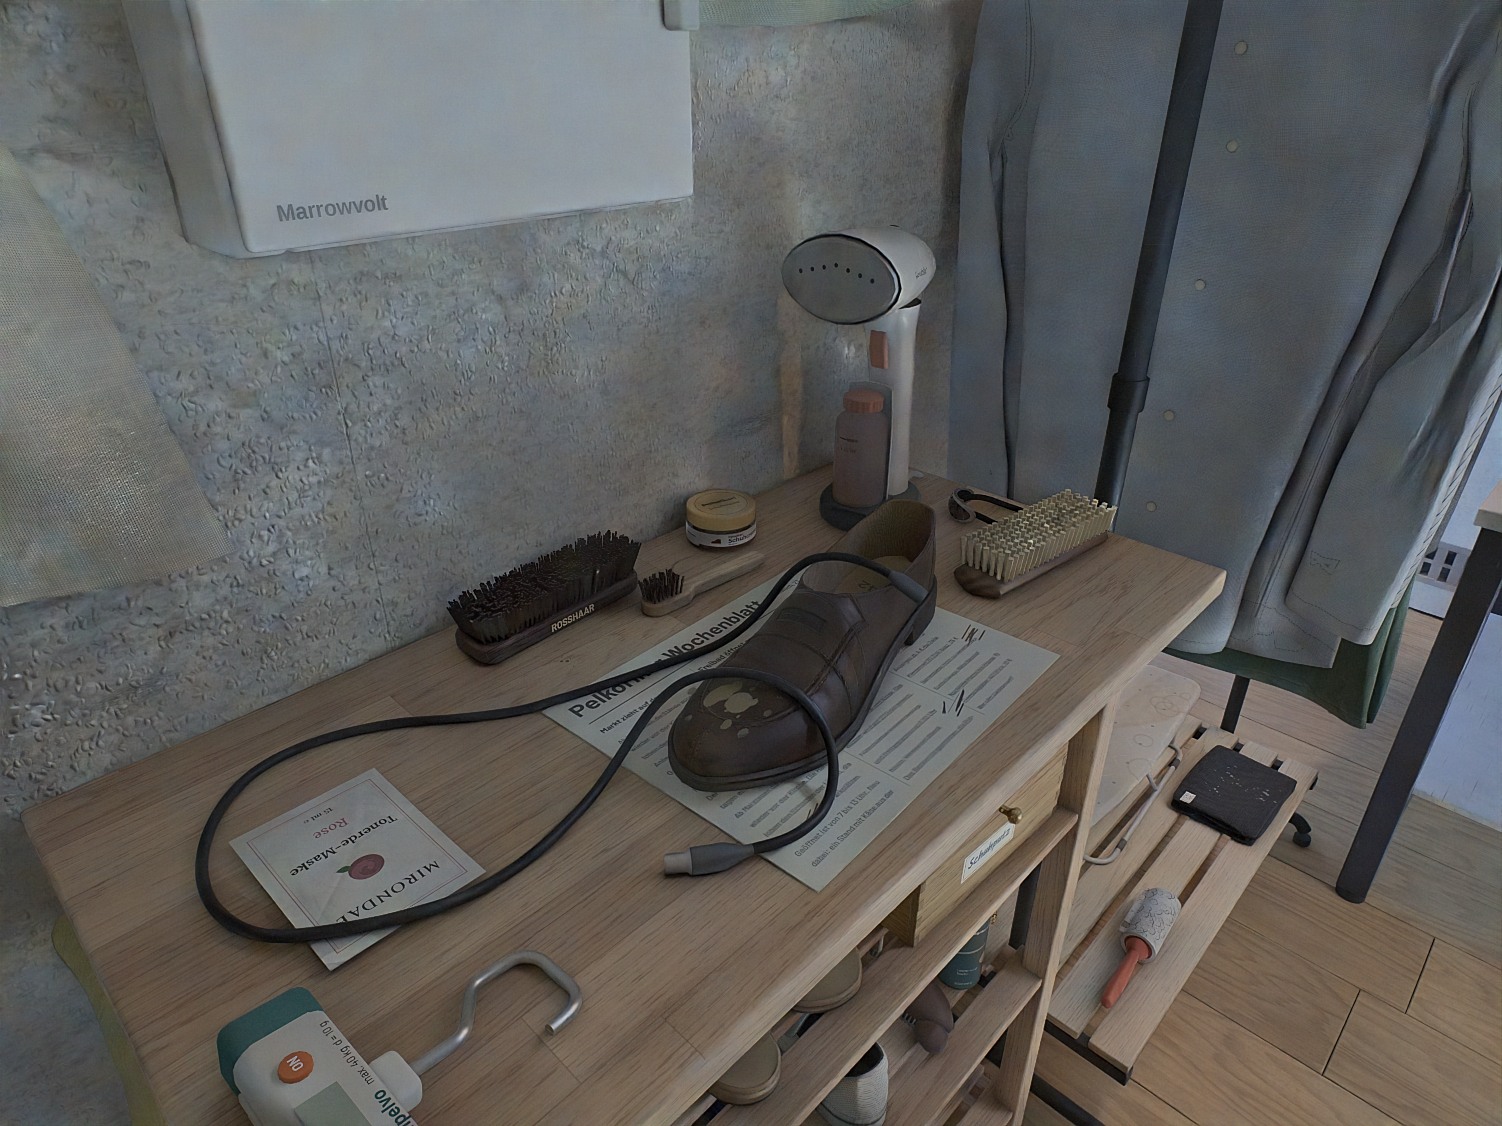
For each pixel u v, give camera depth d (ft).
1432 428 2.518
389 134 1.622
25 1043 1.960
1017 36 2.935
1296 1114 4.170
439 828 1.744
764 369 2.934
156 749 1.956
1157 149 2.770
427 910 1.538
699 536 2.700
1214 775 5.179
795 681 1.907
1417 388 2.453
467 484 2.290
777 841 1.675
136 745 1.924
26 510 1.547
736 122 2.527
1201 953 4.263
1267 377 2.758
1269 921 5.100
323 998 1.429
